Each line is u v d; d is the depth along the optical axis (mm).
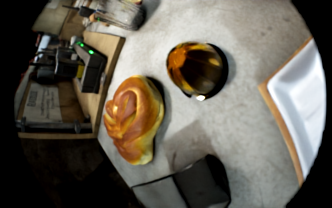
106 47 344
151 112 202
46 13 511
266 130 129
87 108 403
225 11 164
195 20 196
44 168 589
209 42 181
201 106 185
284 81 88
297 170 73
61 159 781
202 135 181
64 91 491
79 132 331
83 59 323
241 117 150
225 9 164
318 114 71
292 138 76
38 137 230
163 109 215
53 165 676
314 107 77
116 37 312
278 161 113
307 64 74
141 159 222
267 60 131
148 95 201
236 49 157
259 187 122
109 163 889
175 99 212
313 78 78
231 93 160
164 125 222
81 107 451
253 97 143
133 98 202
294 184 90
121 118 210
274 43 124
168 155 213
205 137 178
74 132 323
